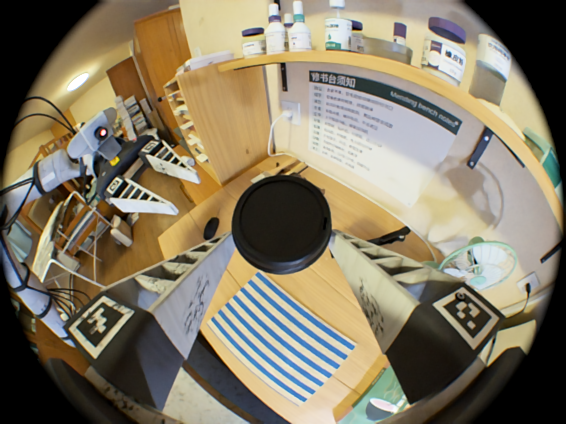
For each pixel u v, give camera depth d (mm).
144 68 952
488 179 141
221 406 236
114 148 114
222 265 82
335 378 219
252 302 341
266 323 310
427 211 338
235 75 373
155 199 115
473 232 223
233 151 570
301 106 456
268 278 374
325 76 316
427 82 76
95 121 73
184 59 1092
